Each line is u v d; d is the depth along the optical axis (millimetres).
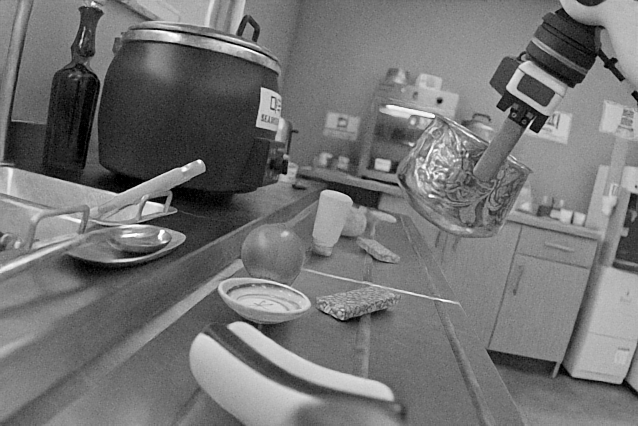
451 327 547
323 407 126
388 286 692
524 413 2041
